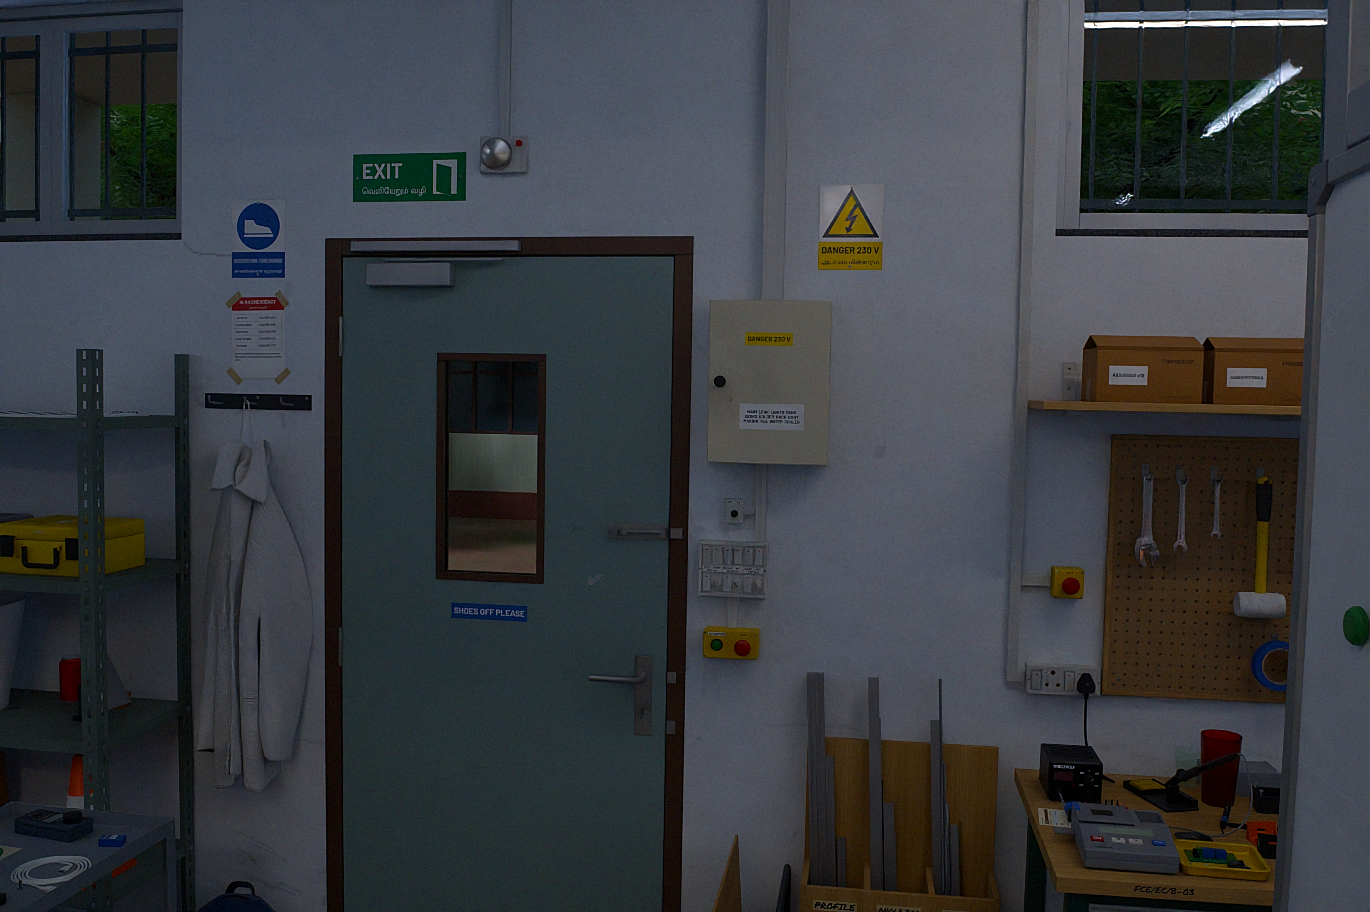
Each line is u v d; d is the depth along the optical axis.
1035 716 2.802
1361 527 0.777
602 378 2.927
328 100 2.999
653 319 2.899
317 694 3.094
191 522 3.125
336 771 3.094
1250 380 2.479
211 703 3.014
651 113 2.870
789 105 2.816
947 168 2.766
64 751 2.763
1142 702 2.761
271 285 3.051
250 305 3.063
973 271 2.769
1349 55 0.839
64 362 3.160
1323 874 0.819
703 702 2.929
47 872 2.272
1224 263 2.679
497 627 3.006
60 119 3.211
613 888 2.996
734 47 2.829
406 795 3.072
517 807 3.024
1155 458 2.712
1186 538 2.711
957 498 2.804
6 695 3.020
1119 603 2.743
